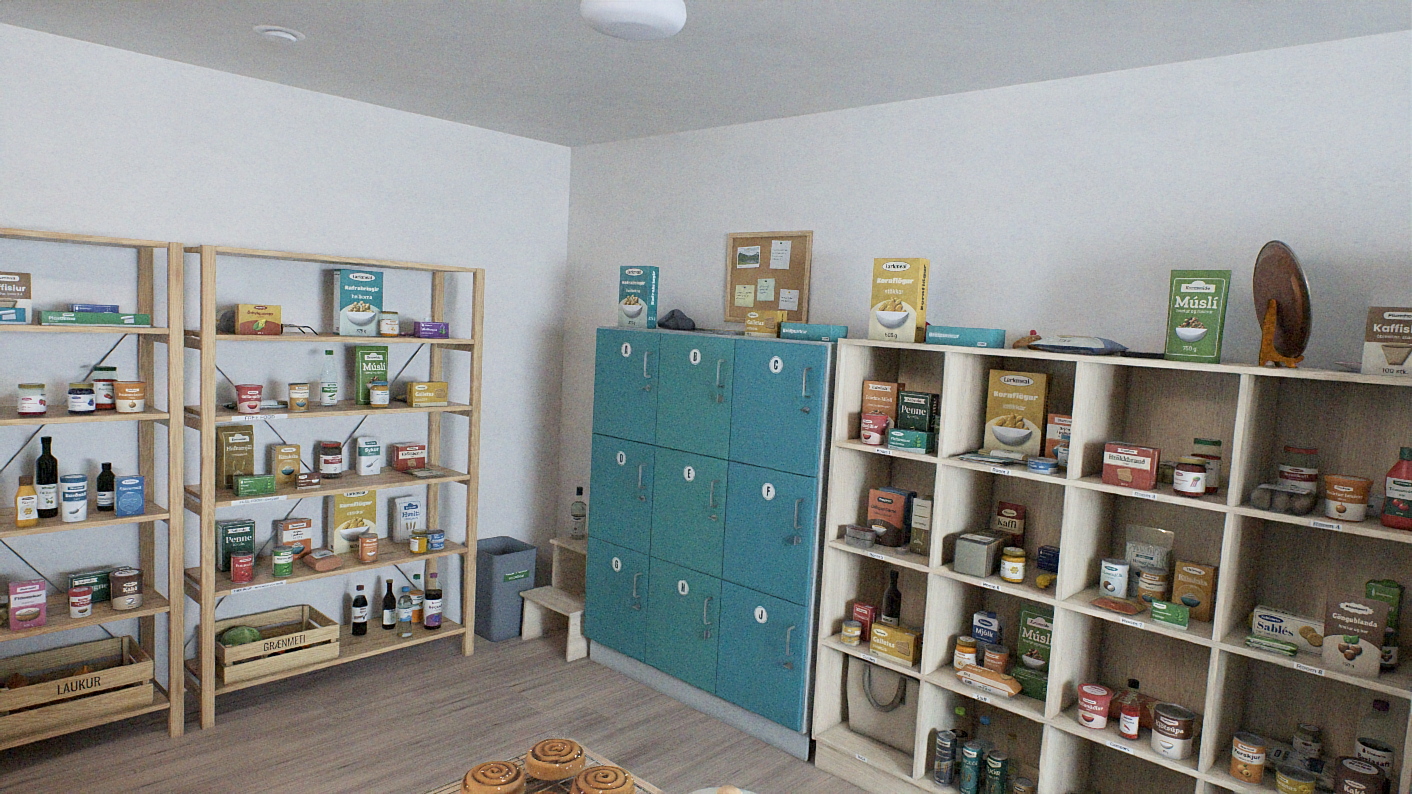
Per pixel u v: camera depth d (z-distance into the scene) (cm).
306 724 340.5
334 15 271.9
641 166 438.9
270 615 379.0
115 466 336.7
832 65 296.6
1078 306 296.2
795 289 375.1
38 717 296.3
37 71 307.6
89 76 318.6
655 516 376.7
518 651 423.2
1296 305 230.2
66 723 302.6
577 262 475.2
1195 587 250.7
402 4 258.3
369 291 376.6
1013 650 313.2
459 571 452.1
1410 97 235.4
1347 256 245.8
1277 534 257.5
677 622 369.6
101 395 311.4
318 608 400.2
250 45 310.4
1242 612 250.3
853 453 324.0
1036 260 305.4
